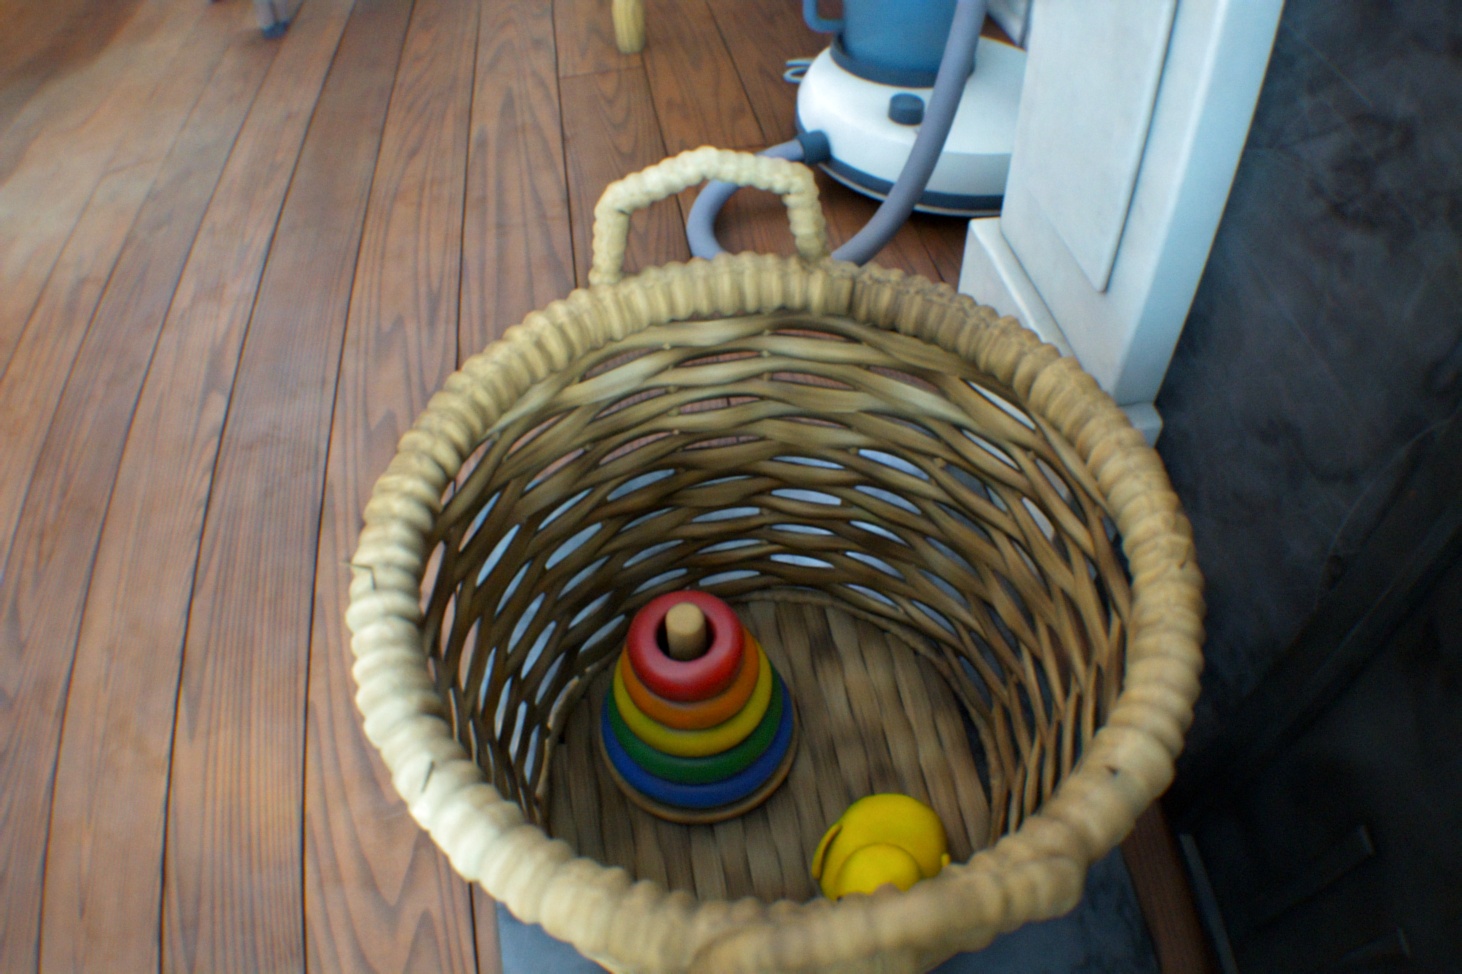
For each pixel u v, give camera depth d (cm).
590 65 112.2
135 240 95.0
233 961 48.0
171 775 55.6
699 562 59.0
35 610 63.7
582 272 85.6
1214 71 35.3
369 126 105.9
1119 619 38.5
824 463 70.2
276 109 111.6
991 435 46.0
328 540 67.7
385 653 31.9
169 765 56.1
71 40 145.6
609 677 59.3
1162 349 48.6
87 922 48.5
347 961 48.5
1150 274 44.3
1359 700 33.5
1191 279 44.9
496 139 101.6
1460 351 27.5
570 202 92.8
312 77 116.8
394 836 53.6
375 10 130.6
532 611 63.0
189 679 60.3
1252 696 42.0
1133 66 39.9
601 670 59.3
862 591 63.3
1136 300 46.0
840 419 50.9
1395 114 28.1
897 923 20.6
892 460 70.2
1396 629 30.9
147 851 52.0
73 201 102.8
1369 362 33.0
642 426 50.1
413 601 34.1
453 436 38.6
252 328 83.3
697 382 48.5
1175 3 35.7
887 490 53.7
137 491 71.2
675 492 54.1
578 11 123.7
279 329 82.9
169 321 84.9
